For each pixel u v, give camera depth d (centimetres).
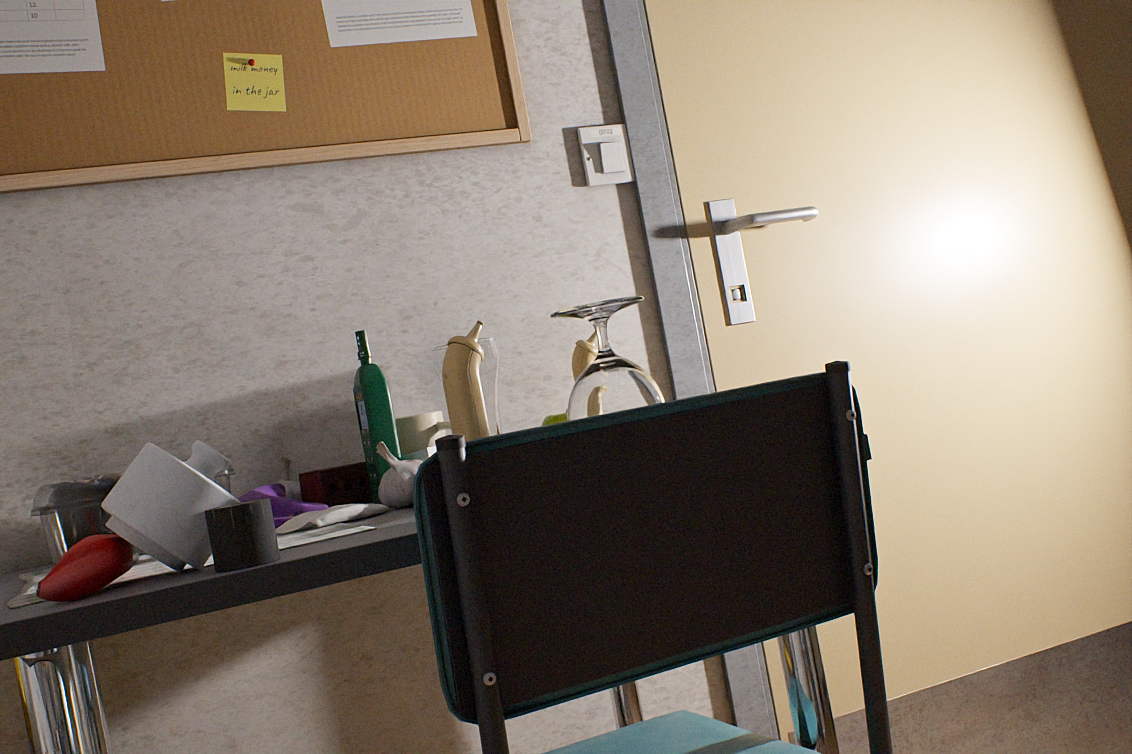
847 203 180.9
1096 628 192.9
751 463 85.6
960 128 189.8
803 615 88.0
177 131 144.3
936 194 187.2
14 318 137.4
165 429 142.6
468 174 158.9
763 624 86.4
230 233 147.0
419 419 138.9
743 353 172.4
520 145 161.9
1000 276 190.7
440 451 73.8
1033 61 196.4
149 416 142.0
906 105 186.2
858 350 179.7
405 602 151.7
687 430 83.2
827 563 88.8
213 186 146.6
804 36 180.1
